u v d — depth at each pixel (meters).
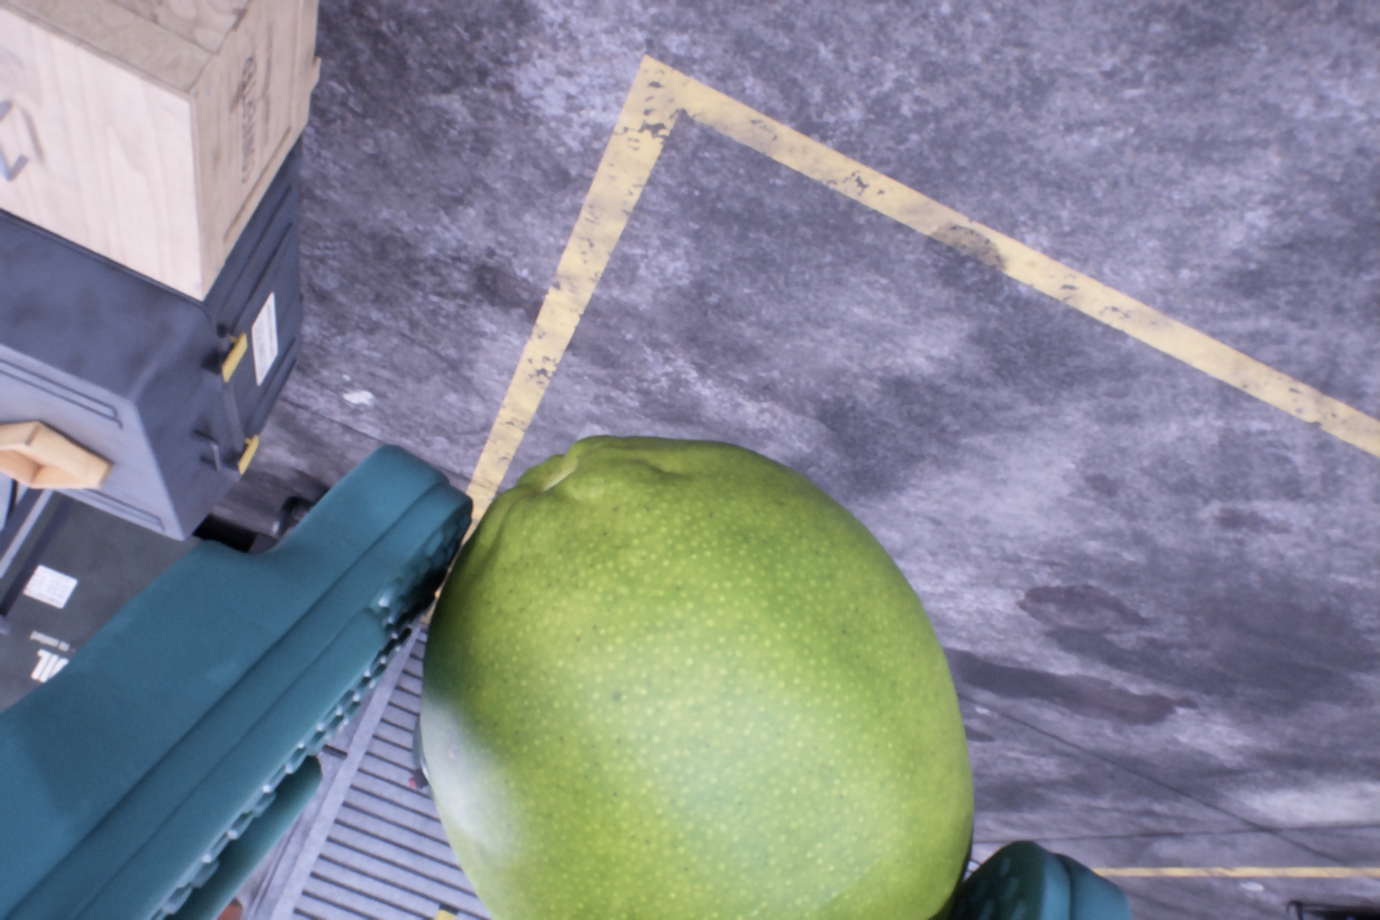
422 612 0.136
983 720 3.908
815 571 0.114
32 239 1.907
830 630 0.112
